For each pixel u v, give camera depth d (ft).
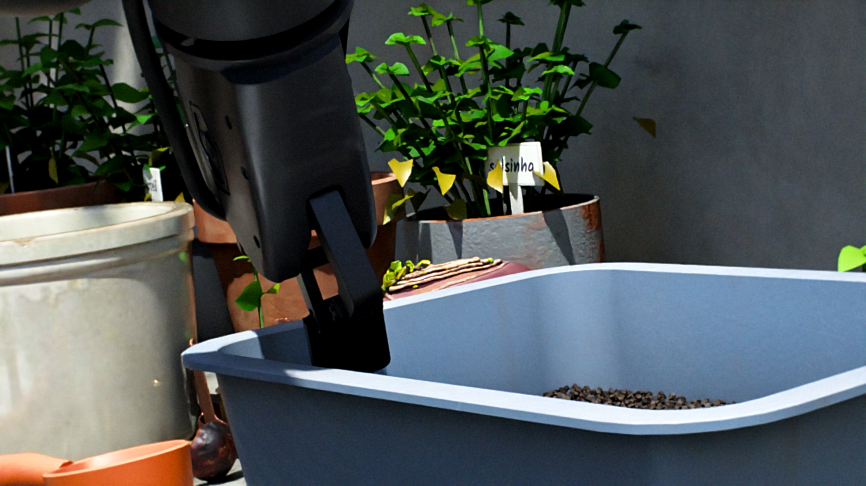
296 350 2.664
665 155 4.047
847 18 3.560
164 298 3.744
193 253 4.818
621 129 4.151
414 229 3.787
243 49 2.196
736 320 2.710
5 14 1.836
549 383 2.931
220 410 3.892
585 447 1.929
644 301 2.862
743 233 3.890
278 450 2.430
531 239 3.687
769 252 3.836
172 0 2.148
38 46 6.627
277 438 2.424
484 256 3.690
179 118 2.348
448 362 2.820
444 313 2.822
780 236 3.803
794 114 3.716
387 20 4.822
